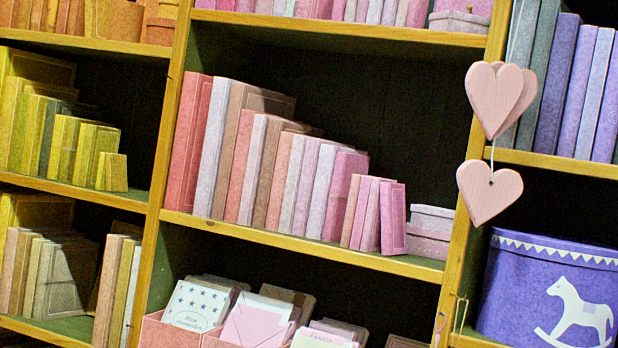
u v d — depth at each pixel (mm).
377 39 1734
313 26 1773
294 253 2134
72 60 2458
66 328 2163
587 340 1580
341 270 2077
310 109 2115
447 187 1957
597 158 1561
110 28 2077
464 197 1552
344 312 2073
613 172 1507
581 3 1793
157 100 2323
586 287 1567
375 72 2037
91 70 2426
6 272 2202
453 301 1634
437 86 1968
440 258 1843
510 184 1559
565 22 1565
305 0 1843
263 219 1887
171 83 1929
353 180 1775
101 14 2170
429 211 1859
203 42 1980
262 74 2176
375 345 2036
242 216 1891
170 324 1927
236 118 1894
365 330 1908
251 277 2190
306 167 1846
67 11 2163
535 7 1580
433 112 1972
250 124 1881
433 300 1972
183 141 1925
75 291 2288
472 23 1713
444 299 1642
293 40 1987
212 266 2202
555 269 1572
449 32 1642
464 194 1550
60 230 2334
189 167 1951
